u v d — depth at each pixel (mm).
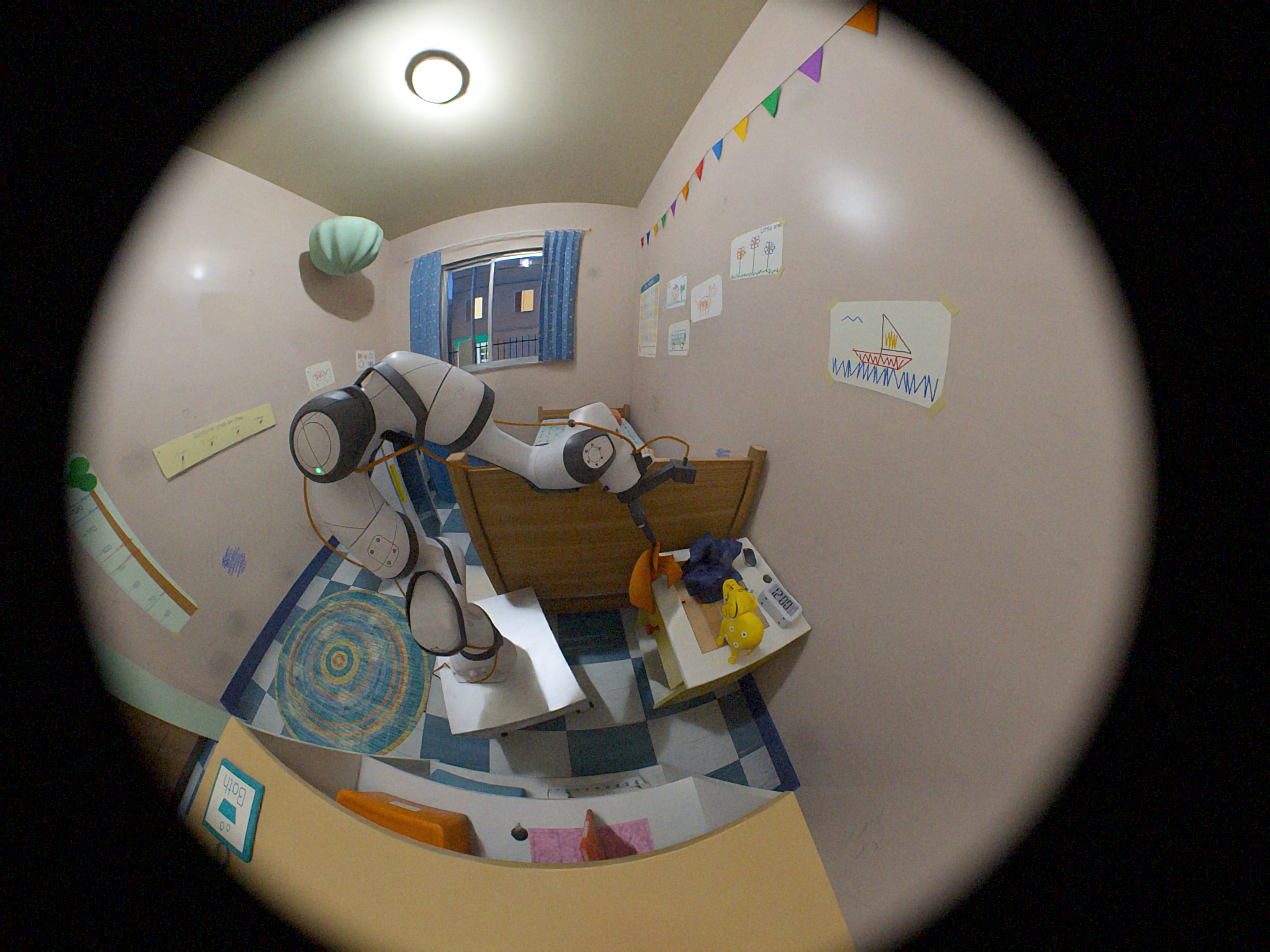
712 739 466
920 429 170
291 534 570
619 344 2117
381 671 493
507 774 326
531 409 2307
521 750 425
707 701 619
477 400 264
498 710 364
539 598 934
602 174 786
